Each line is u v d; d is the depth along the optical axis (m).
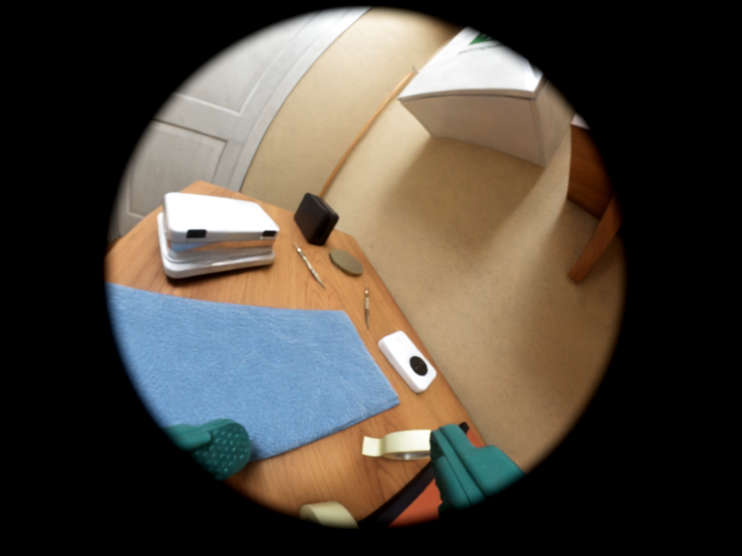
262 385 0.112
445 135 0.382
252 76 0.444
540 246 0.205
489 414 0.192
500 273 0.254
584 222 0.144
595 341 0.106
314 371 0.154
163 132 0.374
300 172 0.851
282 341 0.160
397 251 0.450
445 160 0.387
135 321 0.063
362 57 0.509
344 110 0.705
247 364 0.118
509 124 0.181
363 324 0.273
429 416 0.179
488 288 0.266
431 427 0.164
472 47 0.159
